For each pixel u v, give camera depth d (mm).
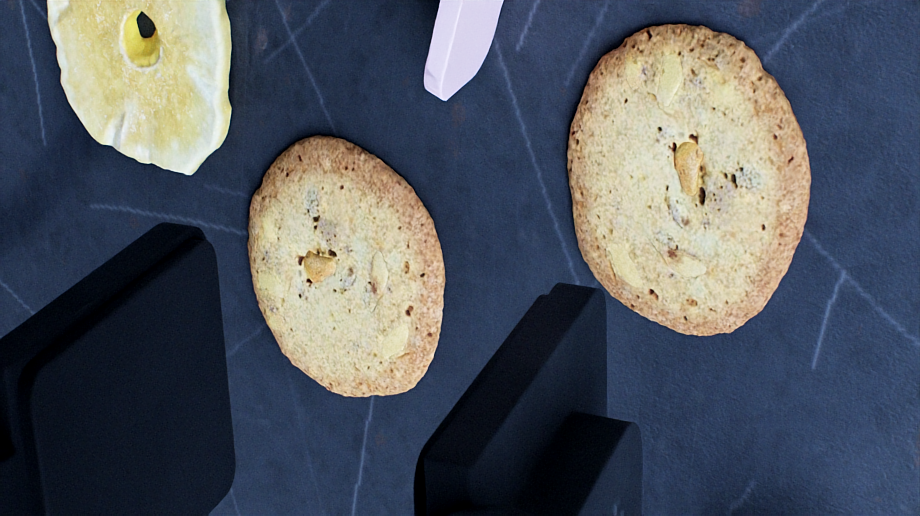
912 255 378
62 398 165
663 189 394
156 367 182
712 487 423
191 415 190
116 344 174
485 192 427
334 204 442
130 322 176
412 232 435
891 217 378
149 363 180
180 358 186
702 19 384
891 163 374
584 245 413
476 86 418
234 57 451
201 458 193
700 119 384
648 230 400
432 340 446
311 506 490
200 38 445
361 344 452
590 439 157
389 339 447
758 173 382
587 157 403
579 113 403
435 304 441
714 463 420
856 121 374
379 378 455
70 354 166
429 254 436
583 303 164
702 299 400
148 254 183
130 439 178
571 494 148
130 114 465
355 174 437
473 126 422
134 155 468
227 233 472
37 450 162
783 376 403
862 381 394
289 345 466
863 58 369
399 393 461
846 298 389
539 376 152
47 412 163
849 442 401
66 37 467
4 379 159
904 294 382
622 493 159
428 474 139
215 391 195
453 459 138
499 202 426
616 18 394
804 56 375
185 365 188
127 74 461
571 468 152
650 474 430
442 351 449
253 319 477
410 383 454
